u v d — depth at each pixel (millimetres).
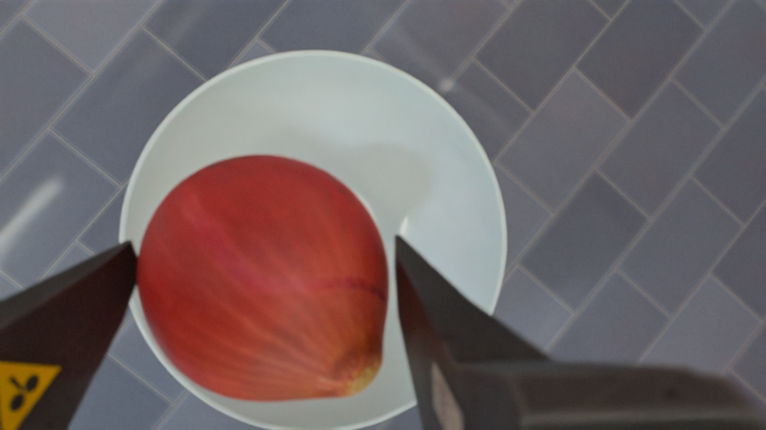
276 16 384
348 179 376
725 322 428
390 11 393
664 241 421
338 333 106
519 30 405
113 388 376
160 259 109
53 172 369
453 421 75
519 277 408
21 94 366
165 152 299
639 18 415
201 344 104
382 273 123
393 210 376
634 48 415
